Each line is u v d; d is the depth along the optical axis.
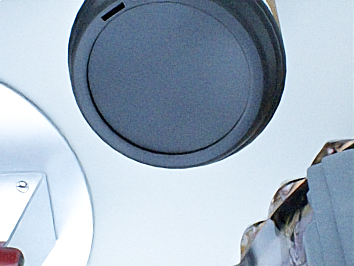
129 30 0.267
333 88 0.376
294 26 0.369
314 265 0.145
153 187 0.407
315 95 0.379
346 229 0.147
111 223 0.417
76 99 0.277
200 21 0.263
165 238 0.416
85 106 0.277
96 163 0.406
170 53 0.268
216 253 0.415
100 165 0.406
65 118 0.400
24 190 0.411
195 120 0.276
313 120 0.383
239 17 0.260
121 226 0.417
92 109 0.277
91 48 0.268
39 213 0.398
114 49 0.270
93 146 0.403
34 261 0.390
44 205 0.405
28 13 0.384
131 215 0.414
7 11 0.385
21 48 0.390
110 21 0.264
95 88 0.276
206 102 0.274
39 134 0.402
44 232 0.404
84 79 0.273
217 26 0.263
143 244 0.419
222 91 0.272
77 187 0.409
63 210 0.415
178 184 0.404
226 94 0.272
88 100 0.276
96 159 0.405
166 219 0.412
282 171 0.394
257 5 0.268
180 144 0.280
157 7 0.263
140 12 0.264
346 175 0.162
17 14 0.385
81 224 0.416
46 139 0.402
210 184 0.402
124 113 0.278
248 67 0.265
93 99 0.278
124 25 0.266
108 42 0.269
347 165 0.165
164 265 0.421
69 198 0.412
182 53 0.268
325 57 0.372
